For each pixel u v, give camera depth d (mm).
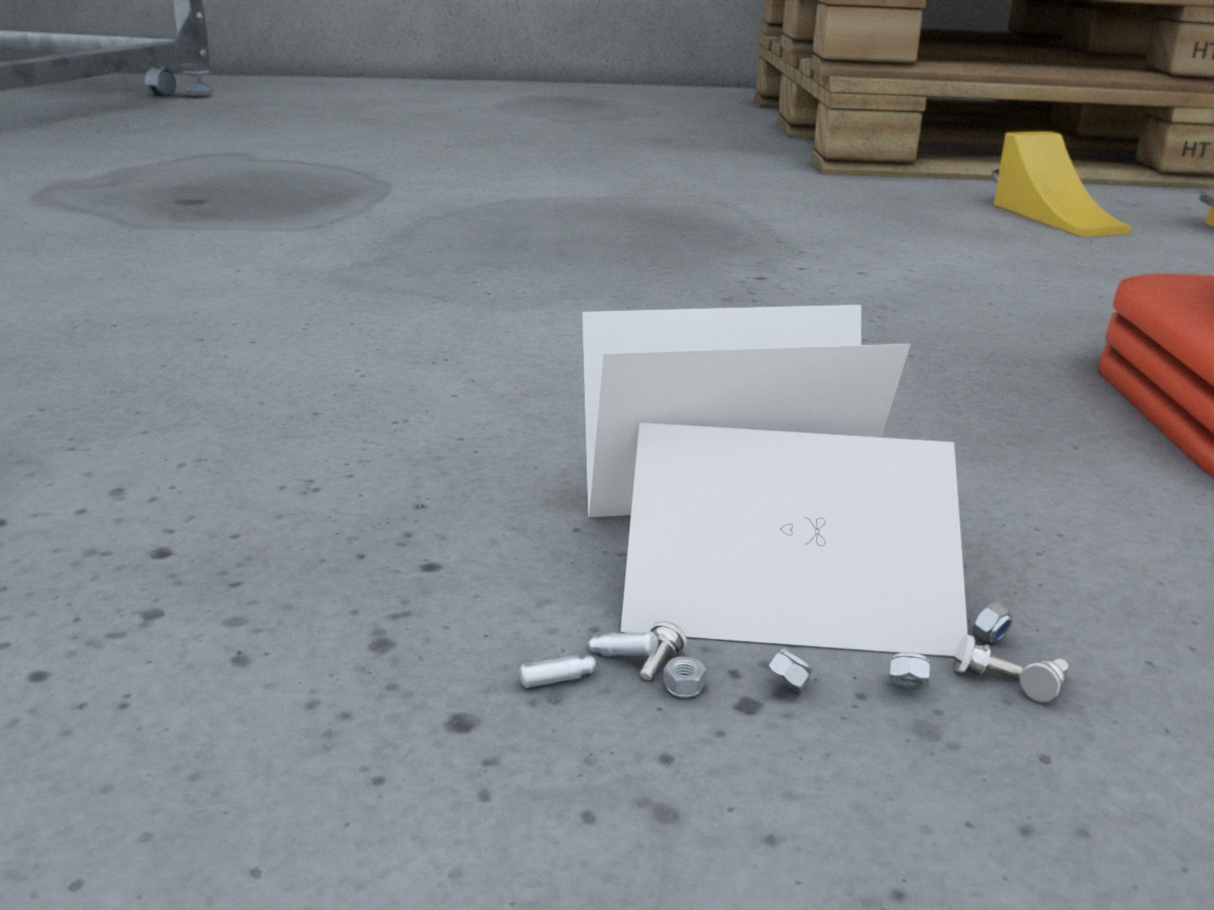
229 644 551
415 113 2109
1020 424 829
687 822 449
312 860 425
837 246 1288
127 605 579
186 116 2026
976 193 1588
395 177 1570
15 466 721
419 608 585
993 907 412
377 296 1068
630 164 1701
